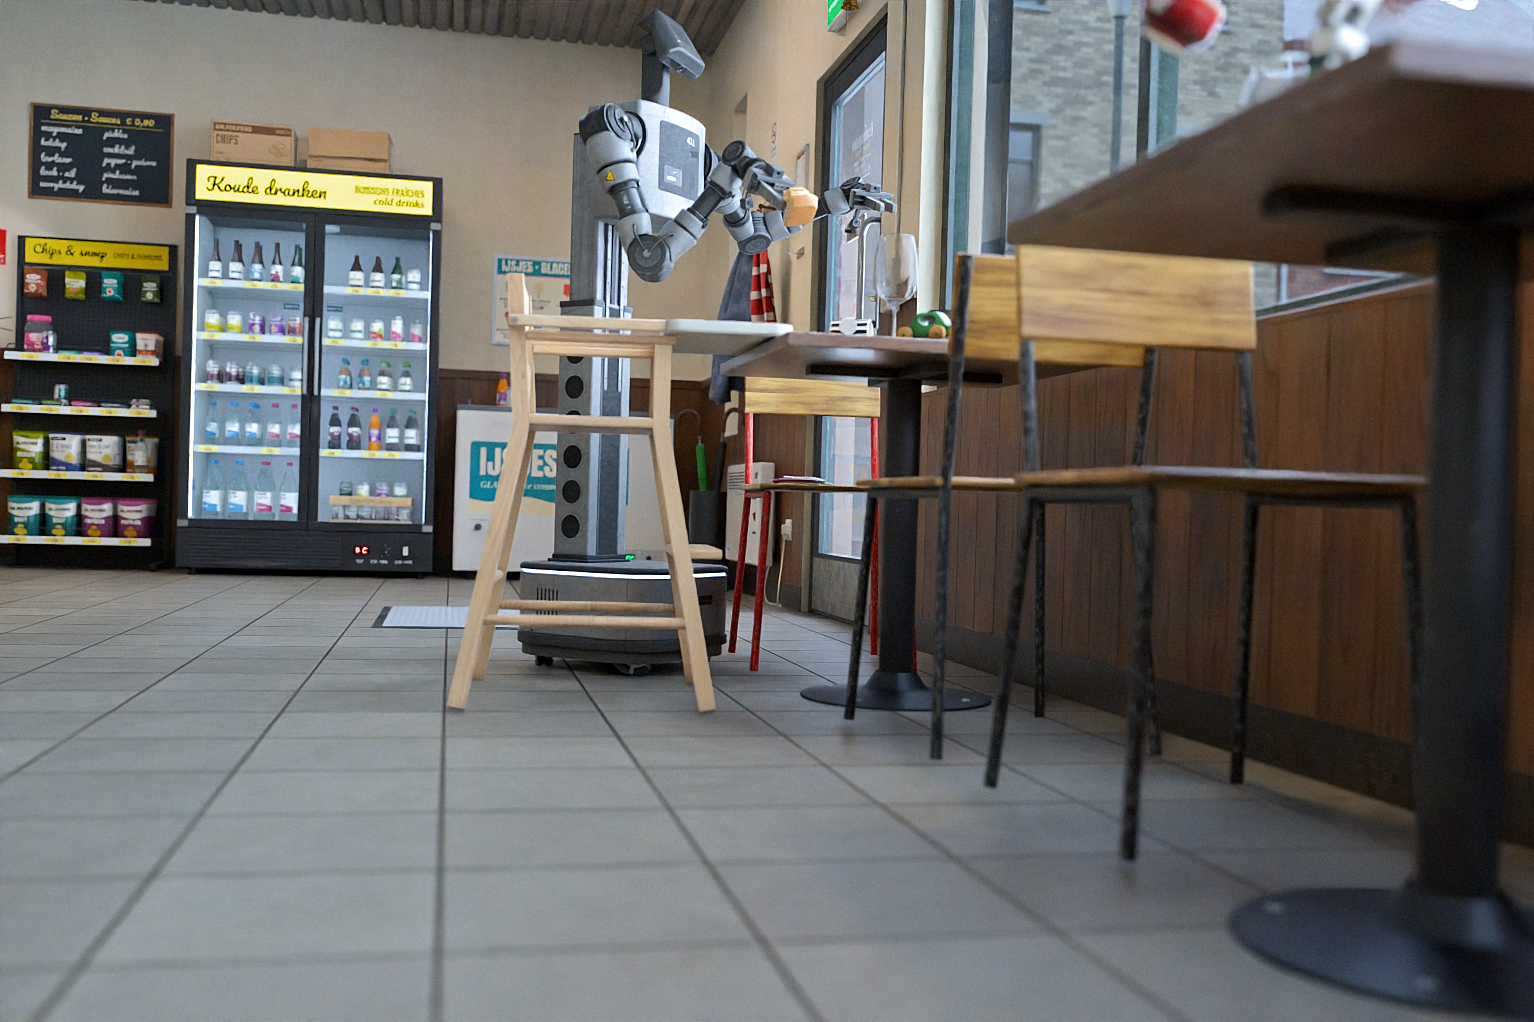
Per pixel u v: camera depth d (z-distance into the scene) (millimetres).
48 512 7050
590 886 1537
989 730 2725
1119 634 2986
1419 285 2086
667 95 3568
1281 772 2362
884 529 3144
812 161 5697
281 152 7131
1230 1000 1233
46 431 7319
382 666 3460
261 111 7552
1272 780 2287
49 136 7323
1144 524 1699
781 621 5180
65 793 1925
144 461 7209
